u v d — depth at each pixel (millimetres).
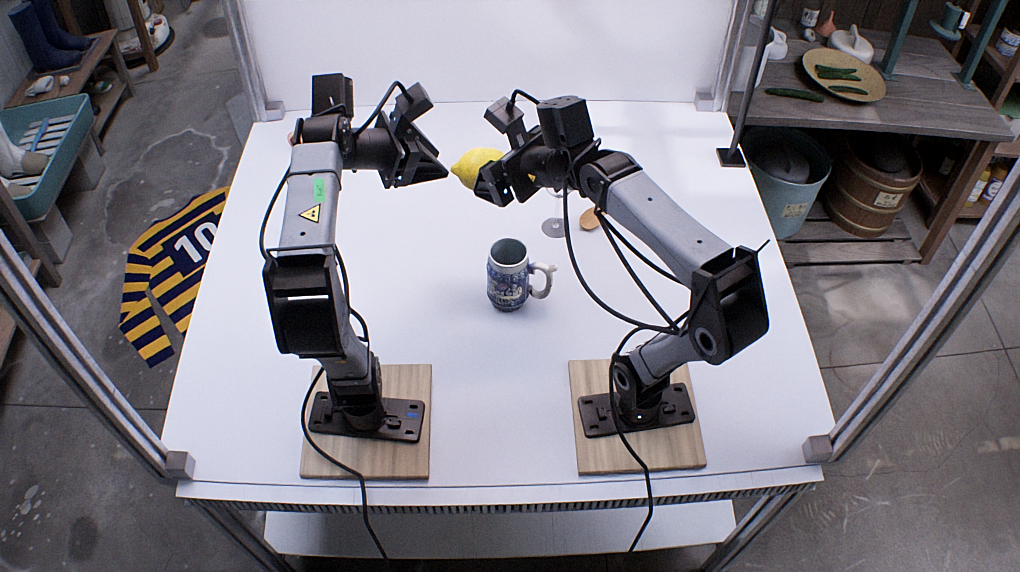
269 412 1139
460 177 1096
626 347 1229
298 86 1602
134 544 1755
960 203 2171
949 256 2484
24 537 1724
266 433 1114
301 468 1062
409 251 1366
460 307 1281
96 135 2772
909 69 2060
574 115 899
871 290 2368
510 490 1065
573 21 1496
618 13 1480
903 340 847
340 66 1565
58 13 2896
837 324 2272
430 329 1250
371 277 1324
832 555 1763
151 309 2290
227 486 1054
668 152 1559
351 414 1053
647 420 1098
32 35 2464
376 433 1094
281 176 1506
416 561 1780
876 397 920
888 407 932
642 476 1075
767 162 2333
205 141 2874
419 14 1467
